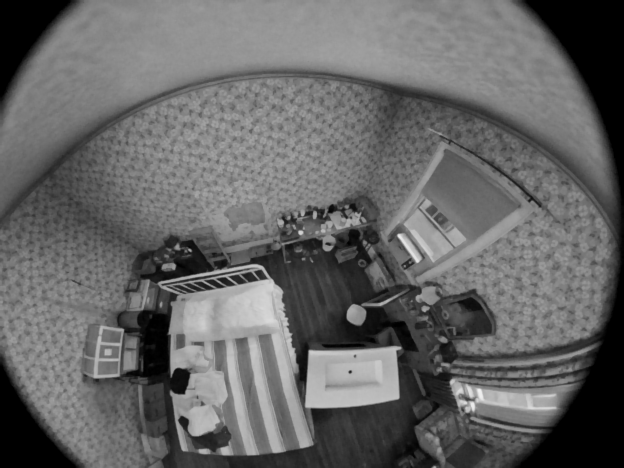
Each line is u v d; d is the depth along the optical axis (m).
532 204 0.339
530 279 0.355
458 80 0.258
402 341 1.672
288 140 1.430
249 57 0.426
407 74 0.461
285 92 1.022
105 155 0.760
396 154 1.580
